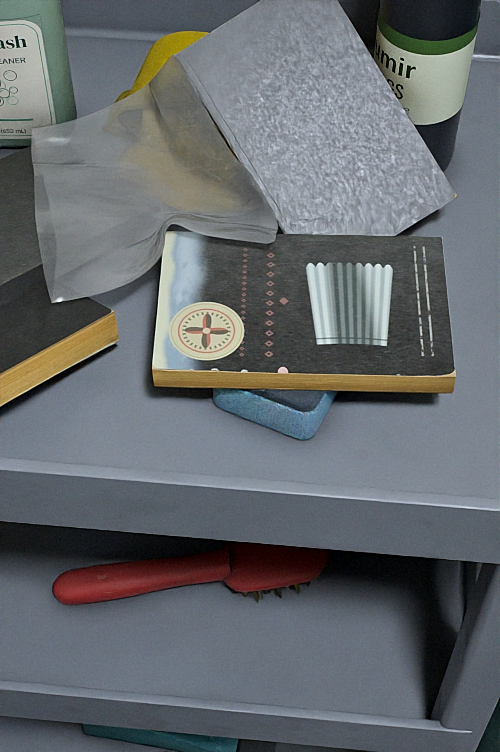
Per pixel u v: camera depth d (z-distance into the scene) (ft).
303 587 3.411
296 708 3.019
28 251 2.496
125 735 4.289
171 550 3.482
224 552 3.317
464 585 3.407
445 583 3.419
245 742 4.321
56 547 3.488
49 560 3.463
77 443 2.409
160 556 3.471
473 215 2.789
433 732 3.000
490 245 2.732
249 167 2.588
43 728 4.374
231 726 3.104
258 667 3.268
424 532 2.205
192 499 2.190
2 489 2.229
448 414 2.452
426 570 3.443
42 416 2.449
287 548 3.309
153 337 2.572
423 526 2.188
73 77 3.084
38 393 2.484
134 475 2.160
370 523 2.198
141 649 3.299
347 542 2.263
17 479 2.194
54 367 2.365
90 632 3.329
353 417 2.447
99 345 2.441
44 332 2.379
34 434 2.422
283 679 3.247
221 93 2.581
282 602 3.383
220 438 2.417
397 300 2.383
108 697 3.036
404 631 3.331
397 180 2.590
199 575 3.304
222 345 2.314
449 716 2.927
